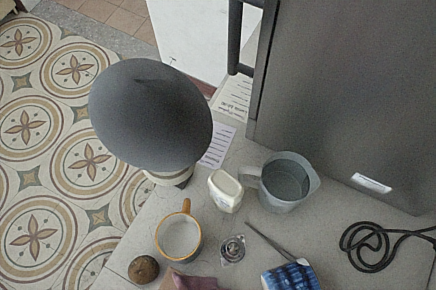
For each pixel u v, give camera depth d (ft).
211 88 5.692
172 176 2.165
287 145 2.440
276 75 1.837
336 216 2.467
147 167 1.679
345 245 2.384
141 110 1.472
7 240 4.988
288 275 2.052
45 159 5.507
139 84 1.488
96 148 5.579
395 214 2.471
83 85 6.085
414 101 1.526
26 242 4.974
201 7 4.228
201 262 2.343
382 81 1.519
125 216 5.115
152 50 6.399
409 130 1.698
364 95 1.645
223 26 4.314
